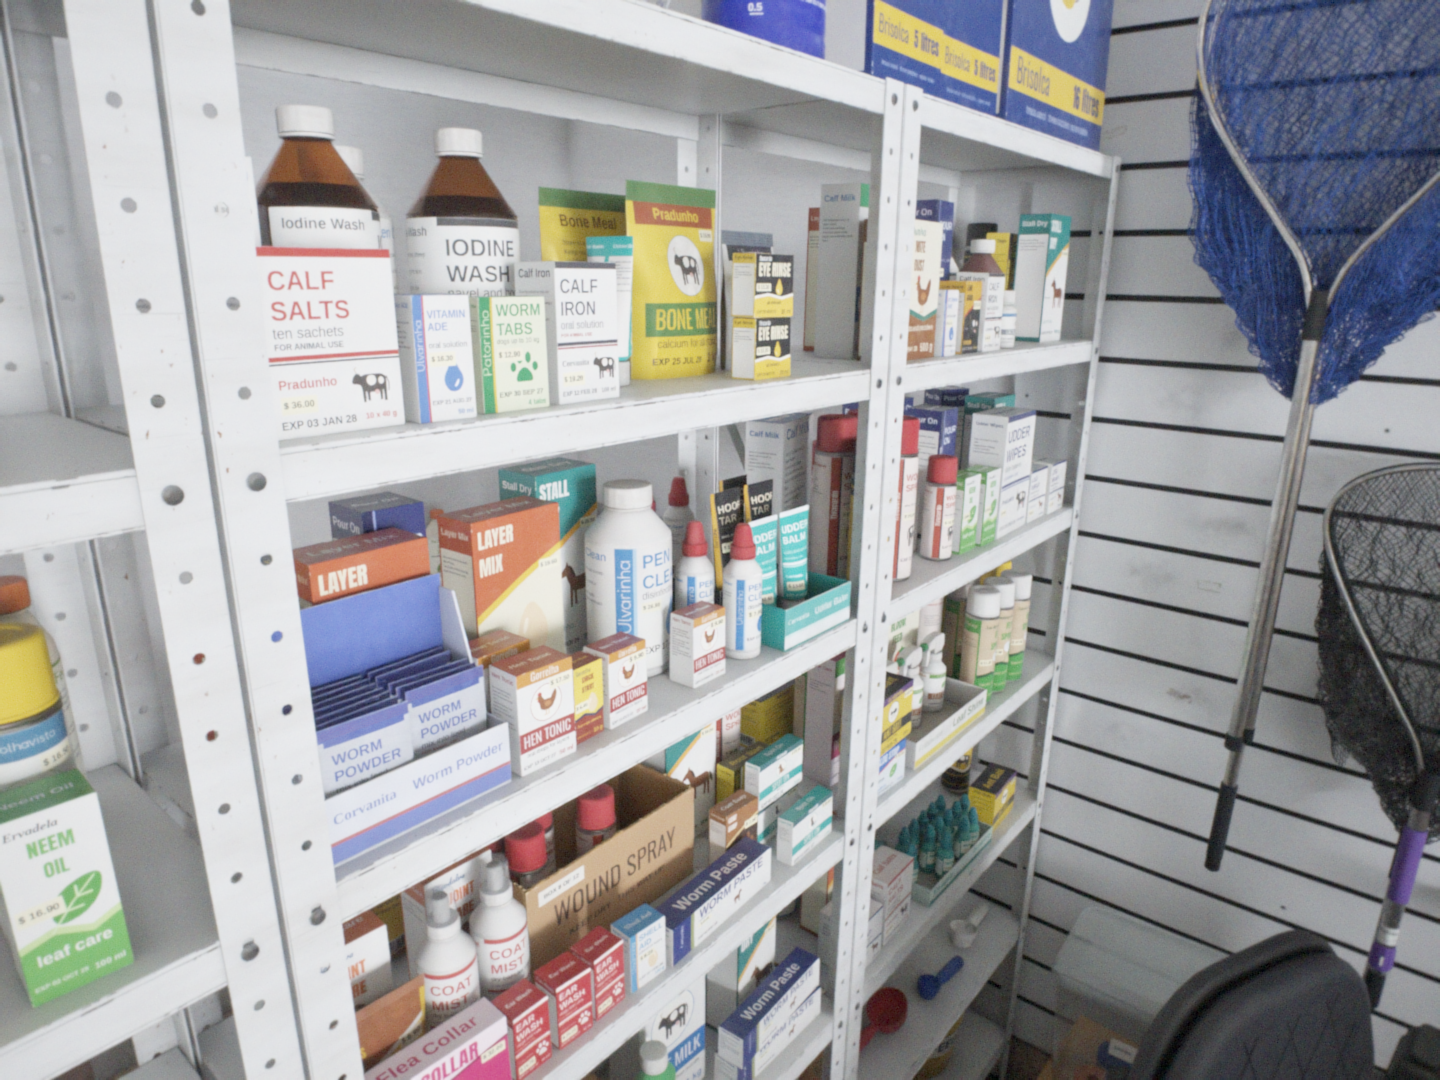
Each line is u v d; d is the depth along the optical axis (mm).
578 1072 874
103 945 533
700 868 1144
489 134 2254
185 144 470
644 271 889
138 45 445
